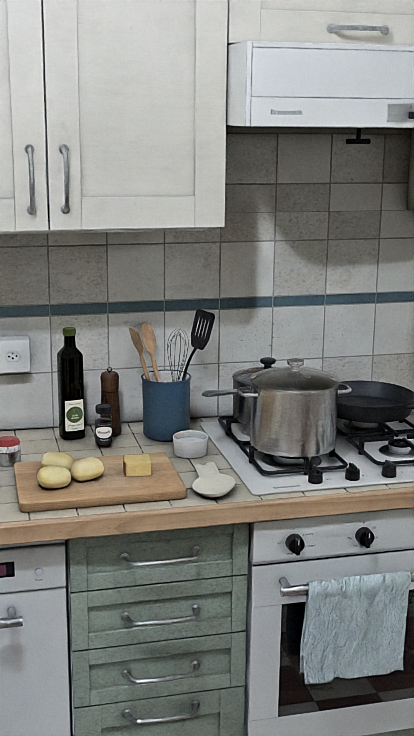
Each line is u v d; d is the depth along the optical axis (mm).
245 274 2594
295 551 2130
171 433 2464
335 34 2160
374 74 2063
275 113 2033
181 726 2243
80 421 2474
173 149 2148
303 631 2172
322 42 2158
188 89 2122
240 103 2048
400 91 2086
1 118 2046
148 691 2189
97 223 2142
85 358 2549
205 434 2397
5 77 2027
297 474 2247
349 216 2622
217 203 2195
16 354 2462
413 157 2601
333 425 2264
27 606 2069
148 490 2102
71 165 2097
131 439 2491
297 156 2545
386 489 2179
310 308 2663
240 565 2162
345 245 2640
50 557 2049
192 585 2146
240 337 2637
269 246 2590
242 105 2035
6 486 2174
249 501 2105
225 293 2595
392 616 2186
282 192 2560
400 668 2227
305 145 2543
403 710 2345
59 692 2140
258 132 2512
